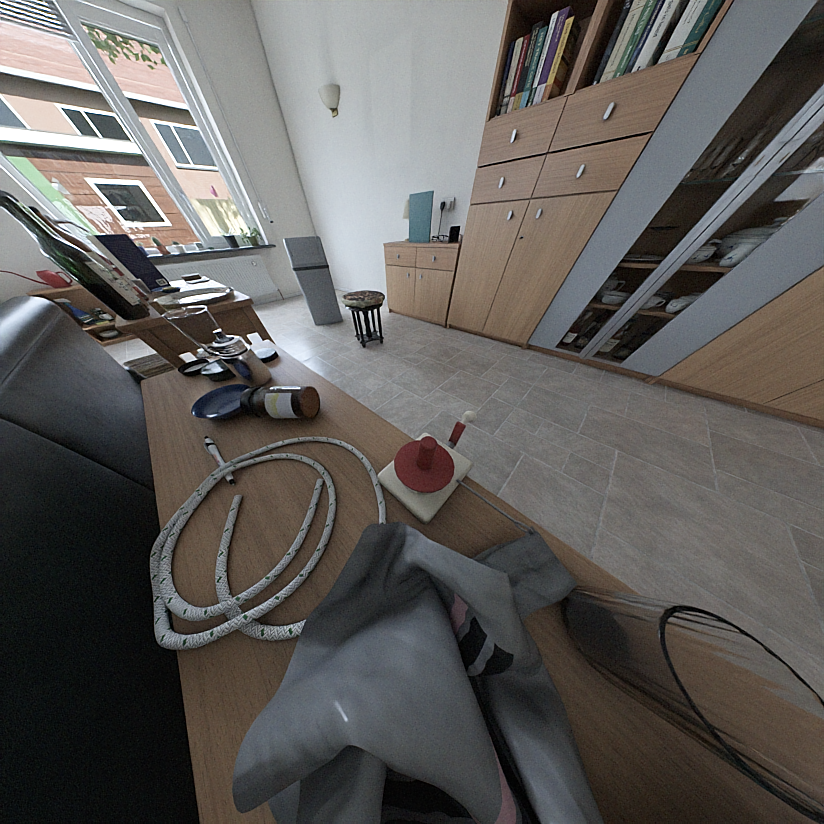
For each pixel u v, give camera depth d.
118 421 0.446
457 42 1.175
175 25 1.596
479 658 0.130
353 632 0.157
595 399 1.185
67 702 0.153
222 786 0.126
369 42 1.417
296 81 1.899
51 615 0.173
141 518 0.331
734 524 0.693
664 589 0.583
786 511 0.716
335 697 0.106
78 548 0.223
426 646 0.128
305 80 1.841
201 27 1.668
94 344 0.581
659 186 0.847
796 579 0.586
